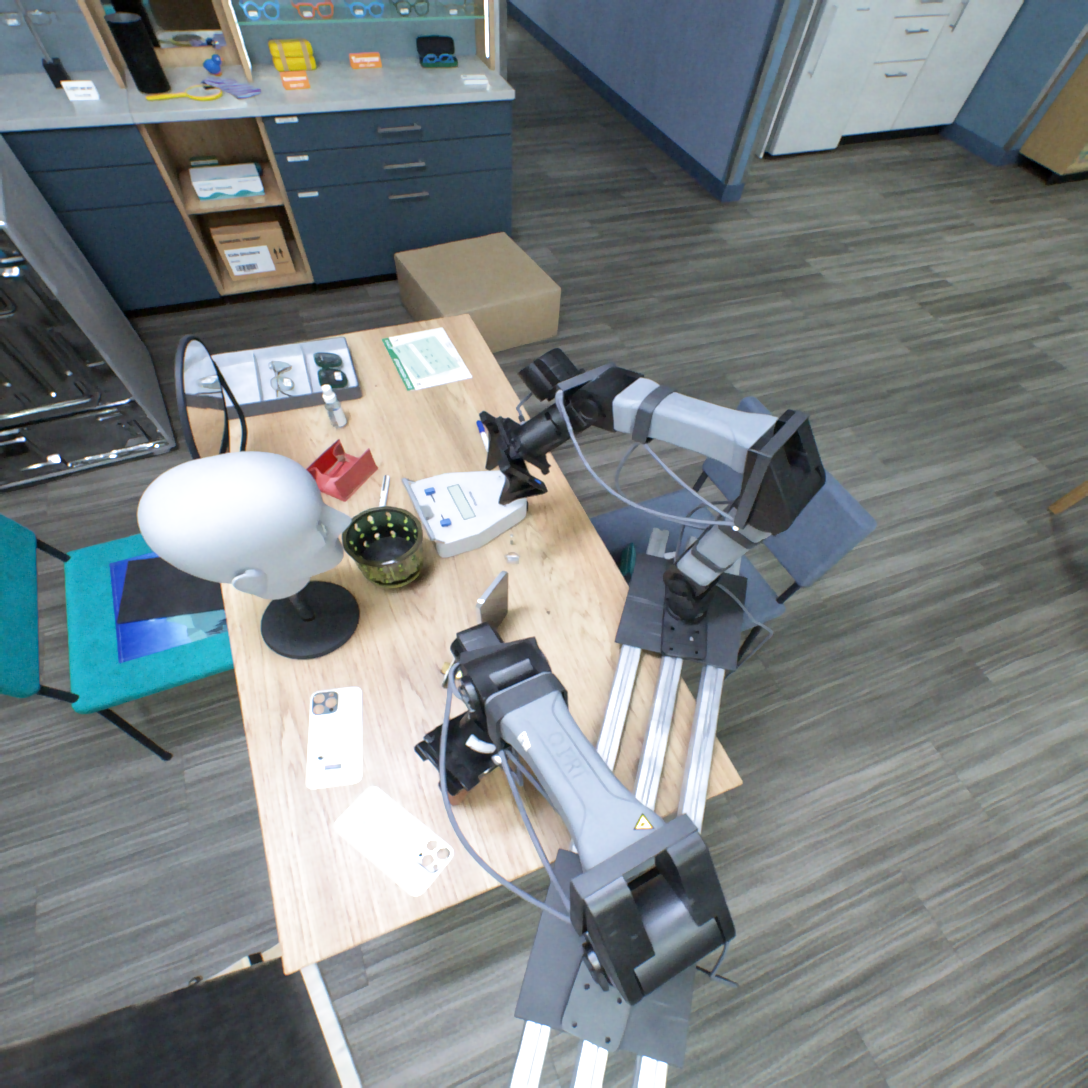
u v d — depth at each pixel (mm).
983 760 1691
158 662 1223
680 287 2951
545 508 1167
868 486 2269
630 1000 399
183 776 1528
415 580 1056
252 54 2191
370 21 2103
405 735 902
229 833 1461
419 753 657
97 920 1347
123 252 2260
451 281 2417
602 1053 683
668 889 436
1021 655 1894
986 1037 1333
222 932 1348
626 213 3338
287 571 753
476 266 2490
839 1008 1344
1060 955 1433
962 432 2481
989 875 1522
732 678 1785
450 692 603
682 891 410
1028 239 3477
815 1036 1313
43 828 1442
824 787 1619
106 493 2015
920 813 1597
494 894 1425
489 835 831
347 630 980
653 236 3214
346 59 2298
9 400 1737
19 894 1365
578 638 1013
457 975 1331
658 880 448
